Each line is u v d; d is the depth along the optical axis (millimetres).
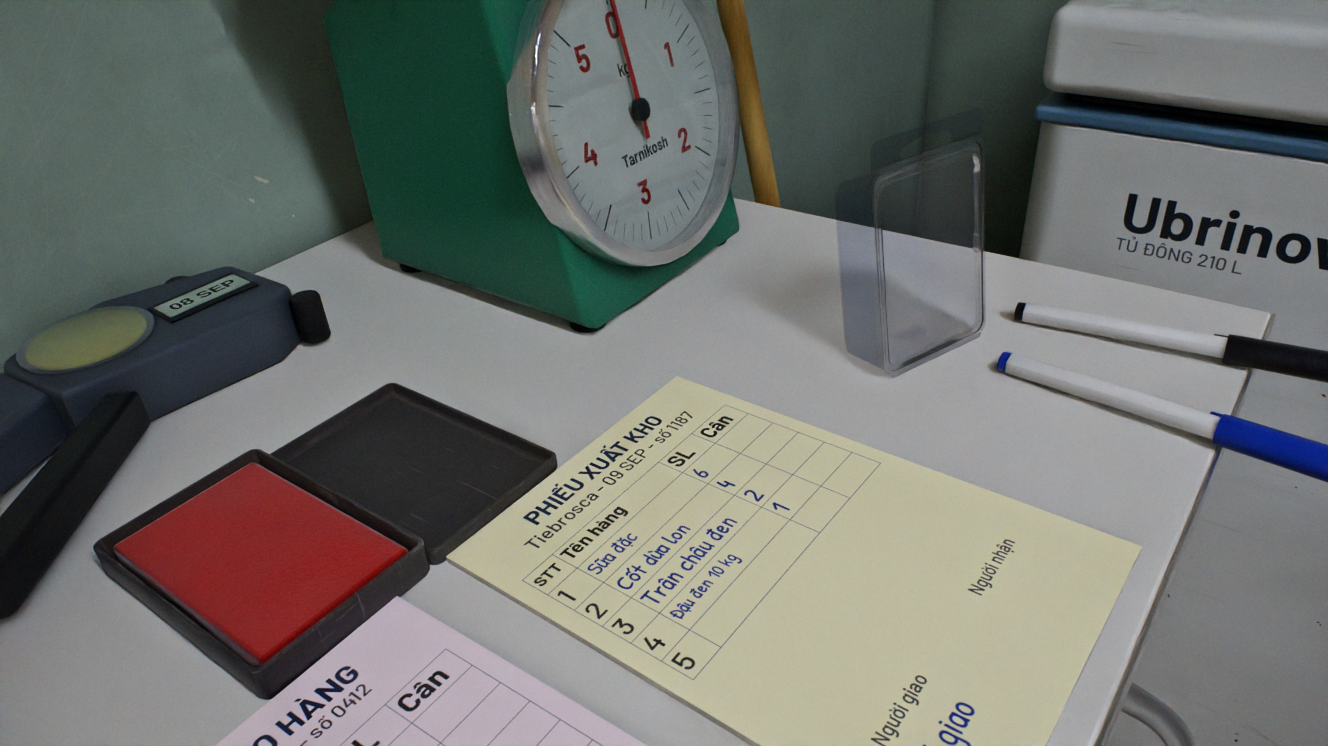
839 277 539
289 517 371
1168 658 859
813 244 577
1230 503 755
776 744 285
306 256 607
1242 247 661
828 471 390
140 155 519
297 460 420
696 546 358
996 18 1285
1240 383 430
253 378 486
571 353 488
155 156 526
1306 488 713
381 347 505
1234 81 614
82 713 315
